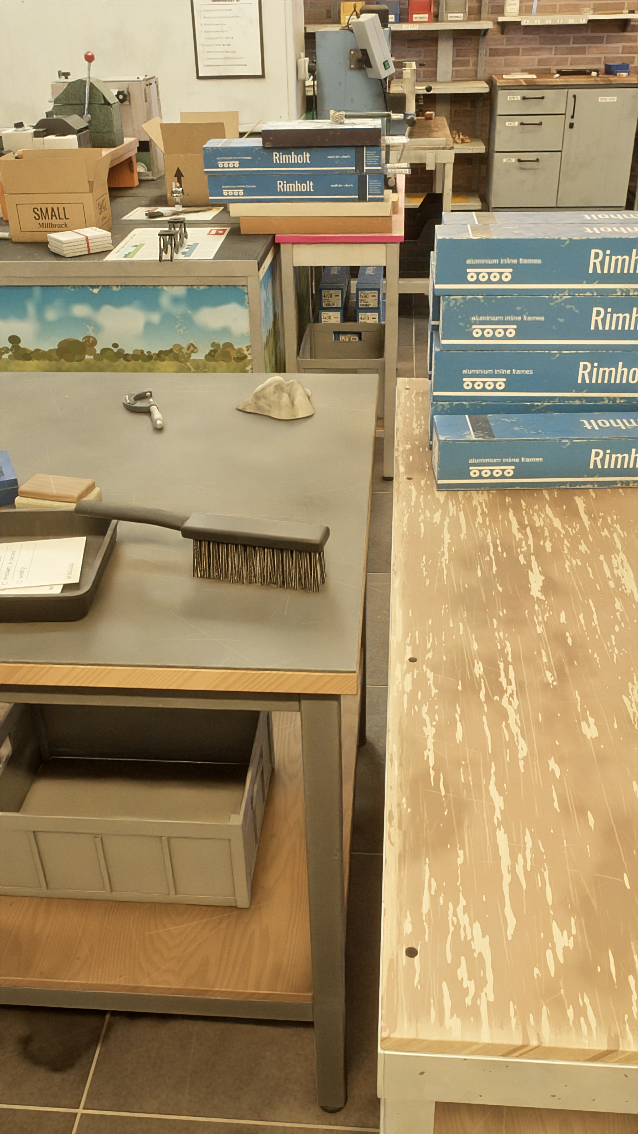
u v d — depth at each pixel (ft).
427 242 14.807
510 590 3.456
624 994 2.052
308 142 8.536
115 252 8.462
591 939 2.173
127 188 11.408
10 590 3.426
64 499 3.896
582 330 4.189
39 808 4.945
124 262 8.170
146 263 8.160
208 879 4.310
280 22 13.068
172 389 5.238
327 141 8.525
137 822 4.134
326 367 9.822
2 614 3.245
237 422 4.806
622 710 2.865
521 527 3.864
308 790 3.377
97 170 8.631
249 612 3.308
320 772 3.328
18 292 8.413
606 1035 1.972
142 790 5.043
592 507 4.001
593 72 19.786
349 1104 4.450
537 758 2.692
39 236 8.876
